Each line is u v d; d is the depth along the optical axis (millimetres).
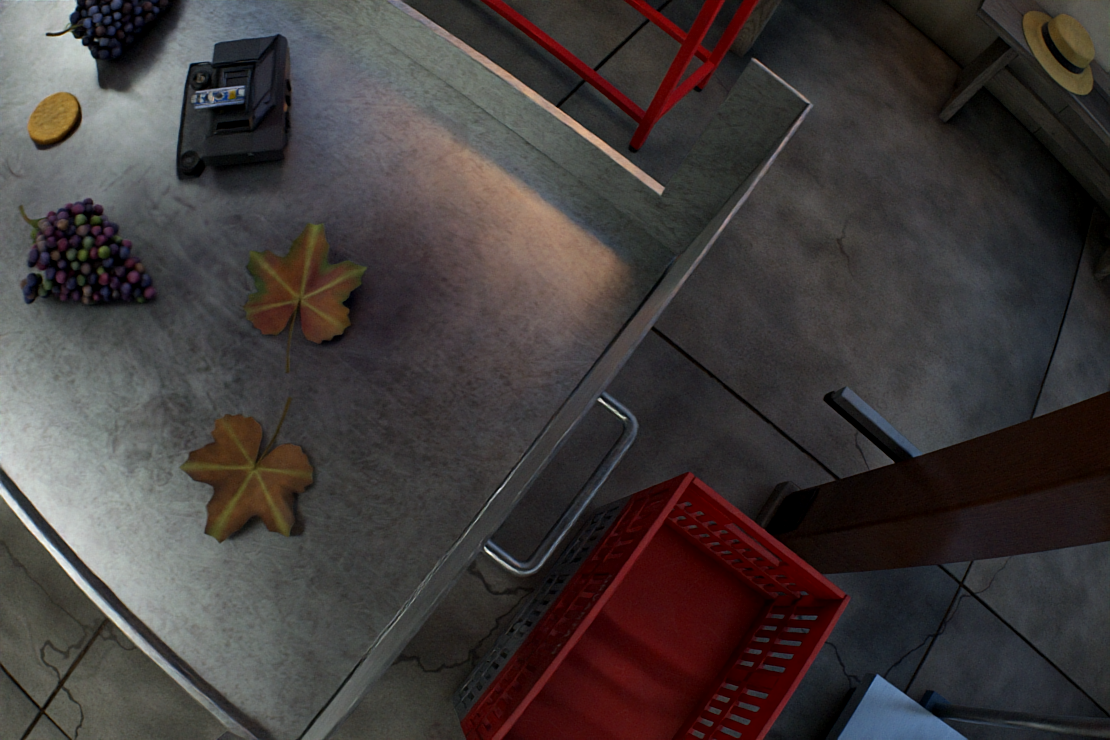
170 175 710
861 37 2178
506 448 702
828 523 1329
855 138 2034
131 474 623
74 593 1312
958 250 2002
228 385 666
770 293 1823
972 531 977
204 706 562
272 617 616
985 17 1740
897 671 1611
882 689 1486
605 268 773
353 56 790
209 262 694
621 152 1854
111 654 1295
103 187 691
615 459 486
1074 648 1724
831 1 2201
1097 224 2210
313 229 709
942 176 2073
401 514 666
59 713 1223
